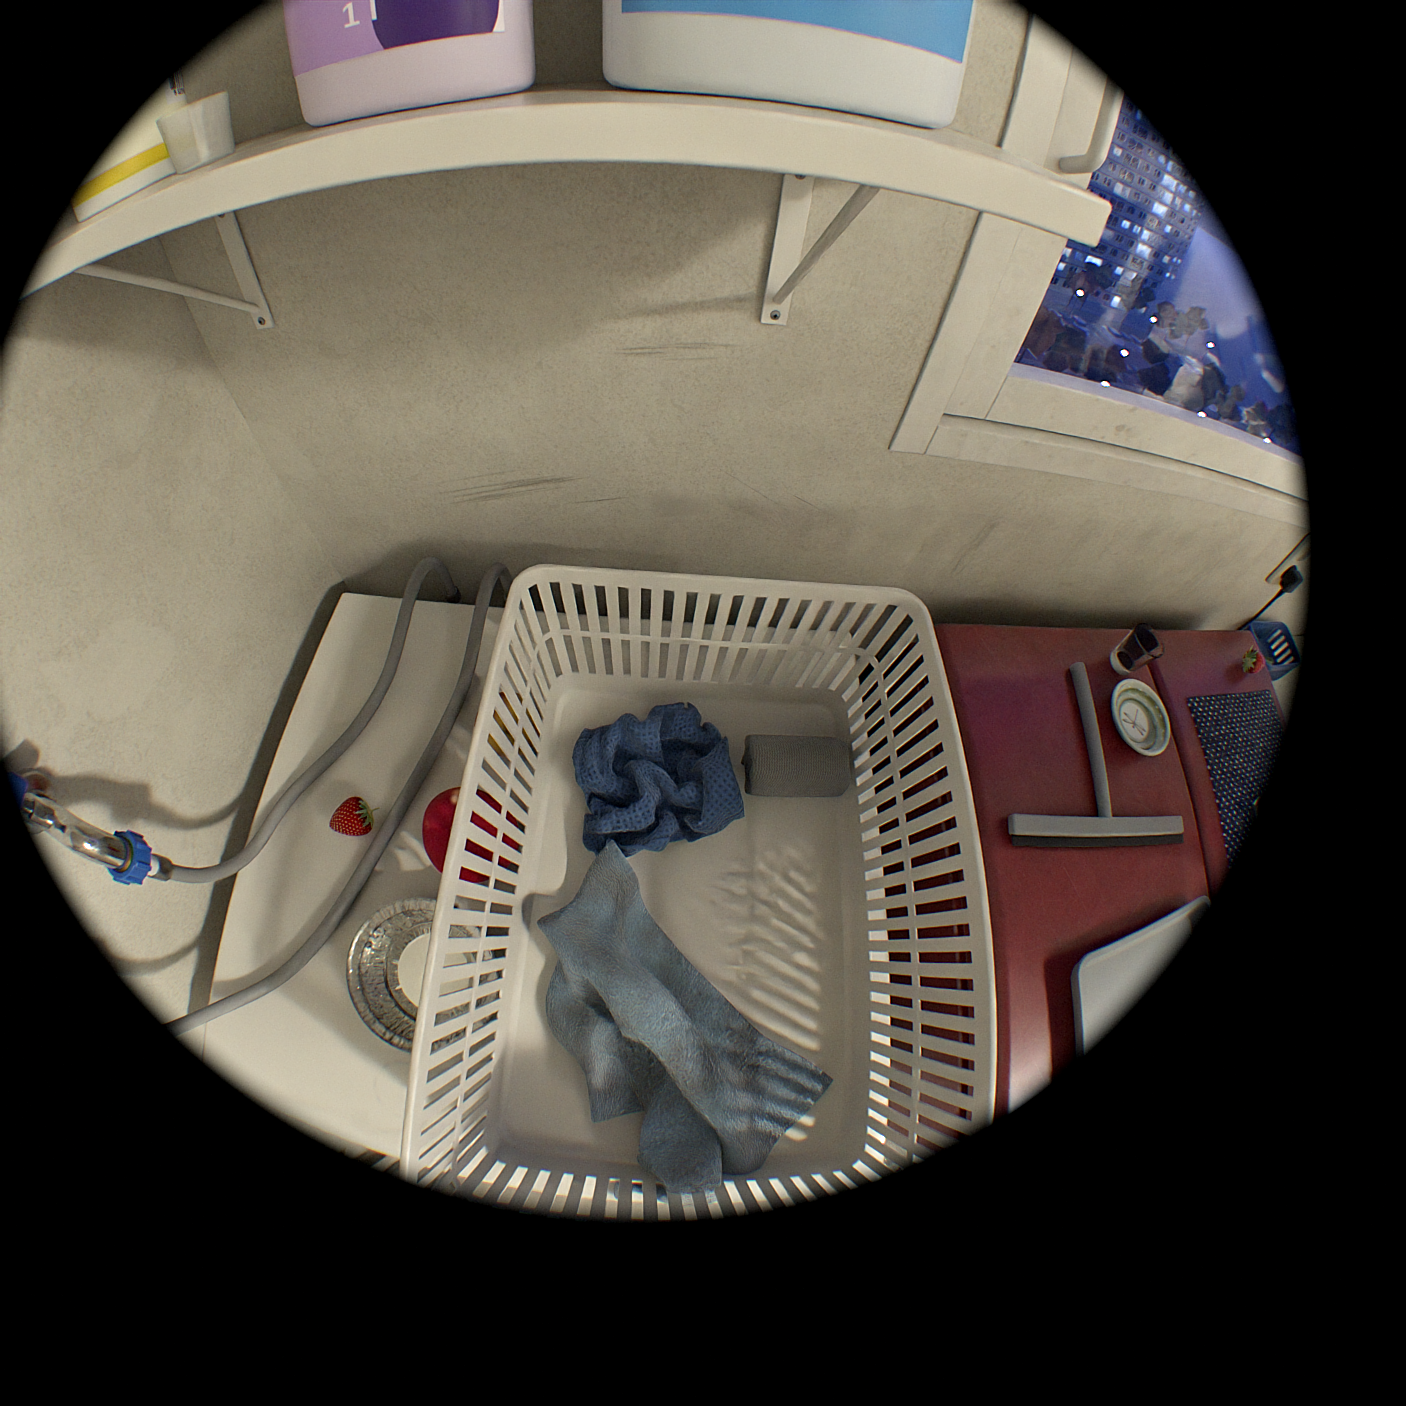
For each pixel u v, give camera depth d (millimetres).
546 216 315
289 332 388
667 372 408
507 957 326
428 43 135
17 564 220
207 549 431
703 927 370
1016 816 386
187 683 403
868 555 562
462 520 570
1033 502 472
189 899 361
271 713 534
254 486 495
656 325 376
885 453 449
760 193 293
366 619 555
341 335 392
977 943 215
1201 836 352
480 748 290
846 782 400
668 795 412
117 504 317
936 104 141
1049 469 431
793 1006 326
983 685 487
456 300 367
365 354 407
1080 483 443
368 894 375
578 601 679
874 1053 295
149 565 357
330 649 529
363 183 293
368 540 614
